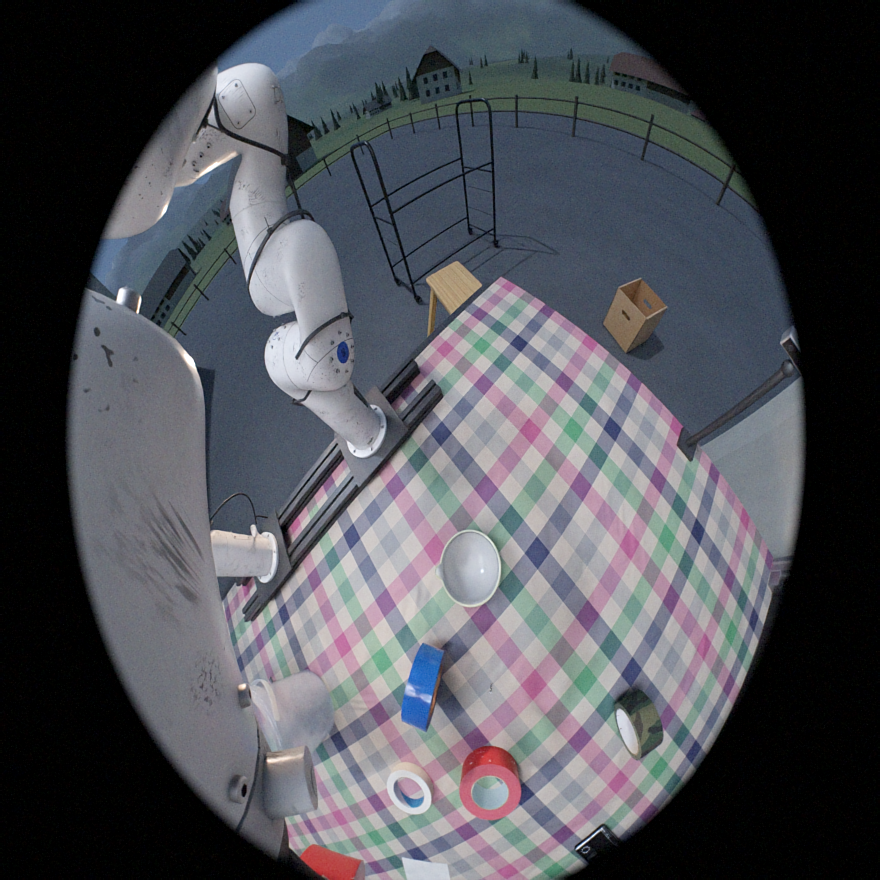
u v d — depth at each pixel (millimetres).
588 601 343
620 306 1236
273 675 415
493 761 248
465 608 403
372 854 190
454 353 625
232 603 521
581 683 289
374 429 503
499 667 345
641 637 280
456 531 462
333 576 487
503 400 539
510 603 385
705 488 318
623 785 163
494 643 365
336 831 222
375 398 579
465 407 558
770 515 248
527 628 360
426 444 549
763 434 376
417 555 463
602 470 420
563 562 384
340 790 277
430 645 353
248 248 185
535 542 414
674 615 266
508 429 511
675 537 318
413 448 554
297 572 511
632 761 181
